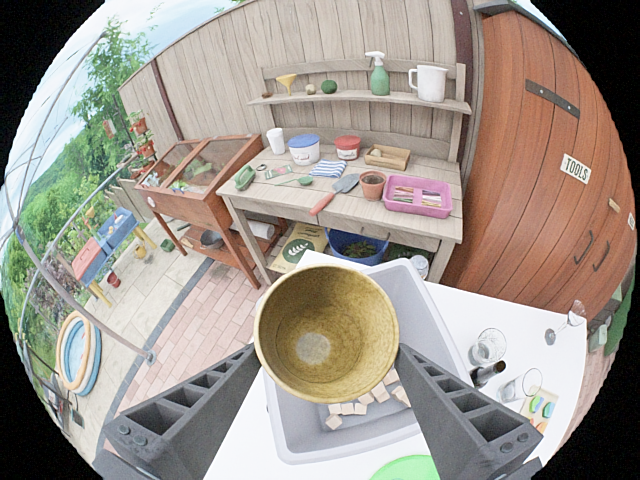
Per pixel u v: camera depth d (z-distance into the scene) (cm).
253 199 100.7
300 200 93.0
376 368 11.6
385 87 81.0
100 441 65.7
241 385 9.1
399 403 42.7
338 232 144.5
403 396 39.0
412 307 38.4
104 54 375.9
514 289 70.3
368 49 80.6
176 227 243.9
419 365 9.0
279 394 28.4
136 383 119.9
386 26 68.2
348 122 114.8
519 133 37.1
